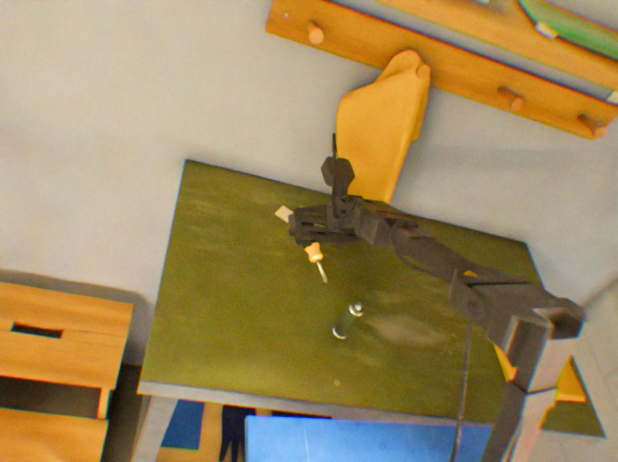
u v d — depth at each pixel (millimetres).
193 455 1367
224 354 806
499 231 1276
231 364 799
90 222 1195
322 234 882
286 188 1117
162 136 1029
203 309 846
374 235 690
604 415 1385
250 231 997
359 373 871
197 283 875
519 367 493
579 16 866
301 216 853
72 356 1202
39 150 1040
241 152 1066
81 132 1013
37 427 1268
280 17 845
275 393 793
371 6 855
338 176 855
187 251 912
